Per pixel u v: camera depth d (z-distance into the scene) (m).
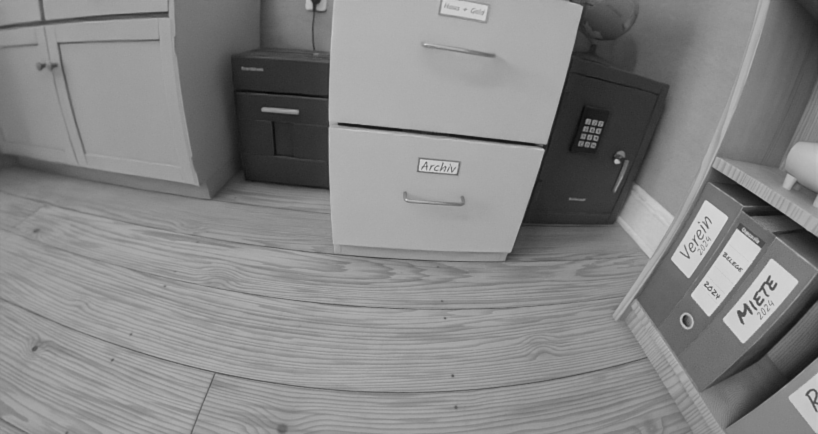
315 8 0.975
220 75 0.769
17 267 0.340
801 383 0.222
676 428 0.384
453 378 0.482
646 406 0.433
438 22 0.499
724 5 0.654
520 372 0.506
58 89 0.509
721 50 0.680
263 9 0.965
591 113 0.822
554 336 0.592
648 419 0.408
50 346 0.268
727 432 0.298
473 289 0.696
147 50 0.542
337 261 0.701
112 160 0.635
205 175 0.745
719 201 0.433
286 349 0.465
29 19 0.404
